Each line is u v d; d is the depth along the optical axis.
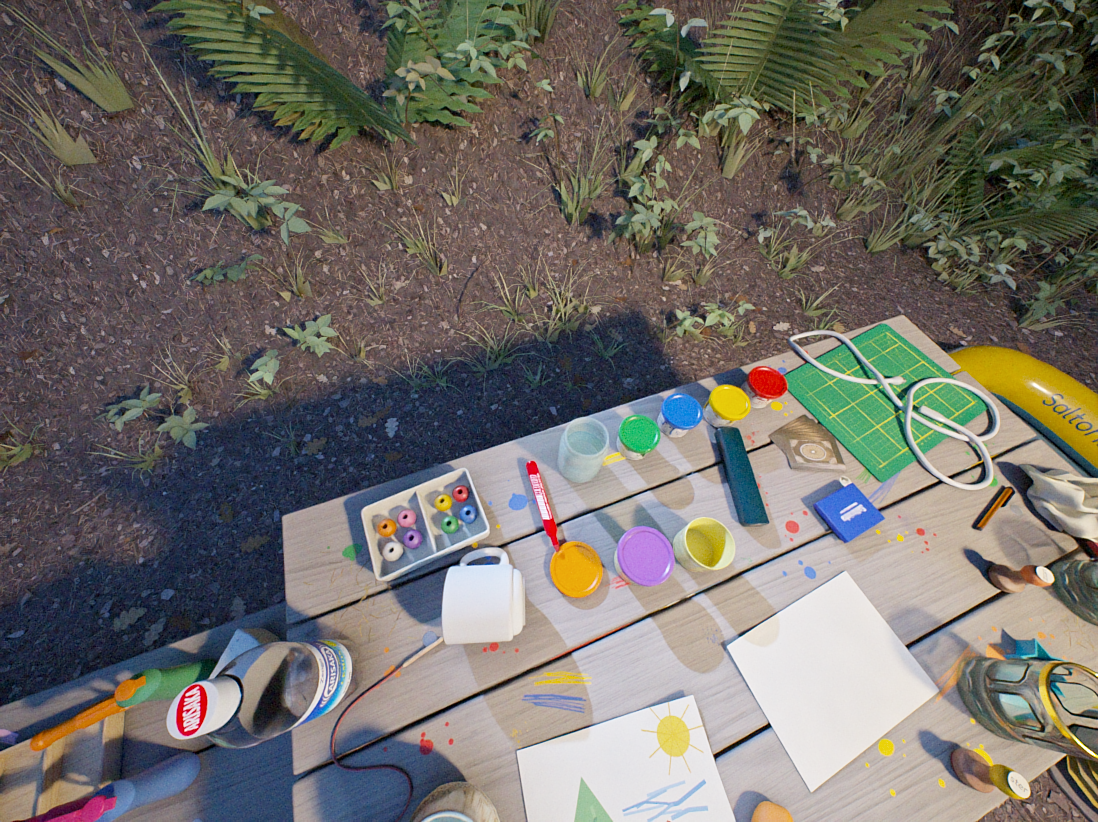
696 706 0.435
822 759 0.420
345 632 0.465
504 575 0.435
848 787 0.411
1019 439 0.636
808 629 0.483
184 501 1.256
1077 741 0.361
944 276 1.929
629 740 0.422
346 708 0.429
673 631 0.478
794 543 0.538
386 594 0.487
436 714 0.442
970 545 0.545
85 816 0.475
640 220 1.327
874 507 0.551
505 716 0.430
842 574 0.517
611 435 0.612
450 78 1.090
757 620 0.488
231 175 1.163
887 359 0.707
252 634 0.636
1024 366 1.445
